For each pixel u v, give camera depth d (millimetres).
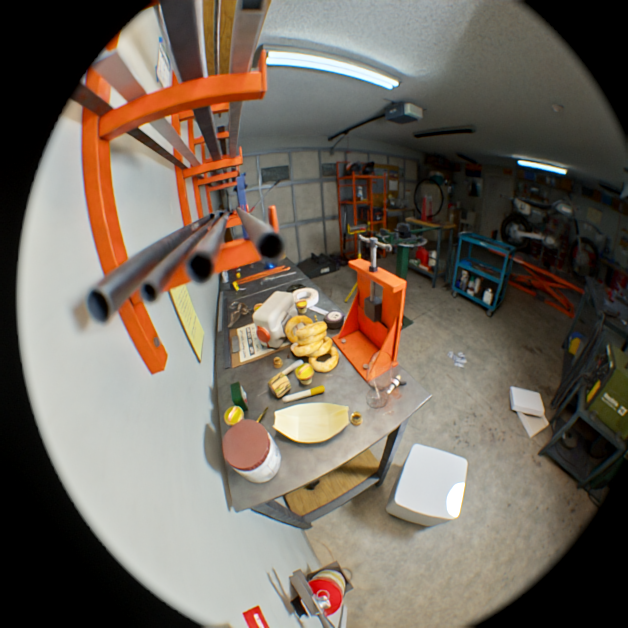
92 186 94
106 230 127
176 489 150
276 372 574
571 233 2597
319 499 710
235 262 249
